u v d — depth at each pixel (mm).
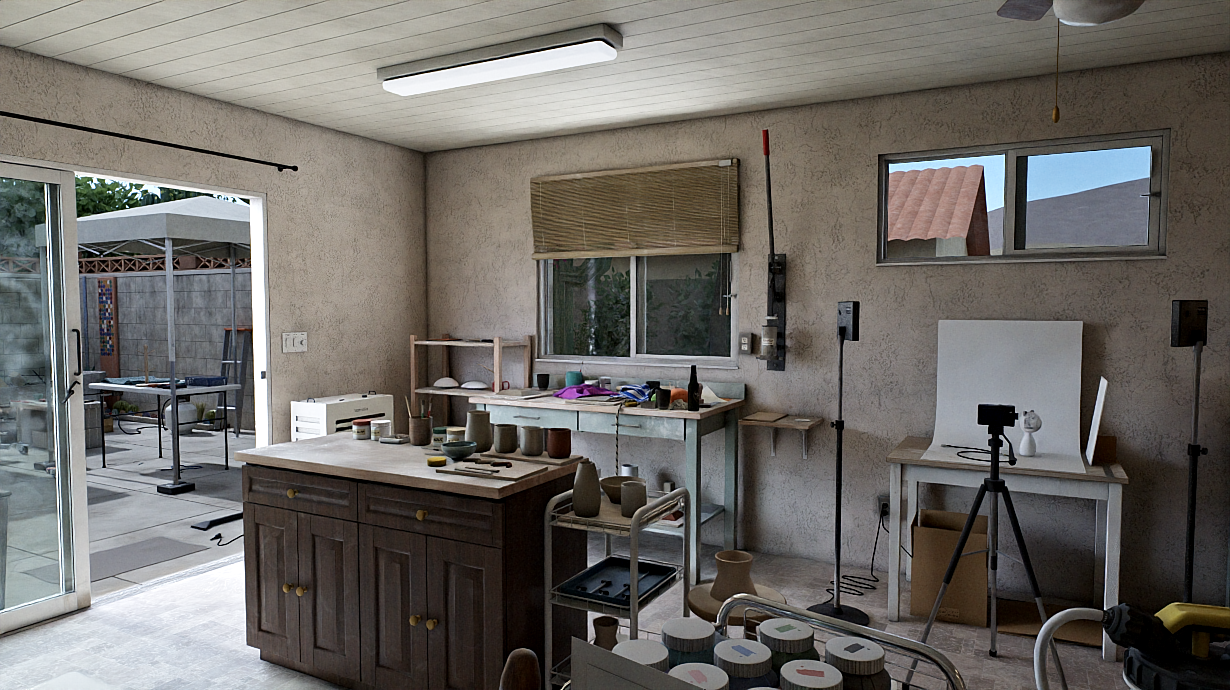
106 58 3405
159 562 4254
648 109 4284
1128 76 3494
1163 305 3472
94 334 10298
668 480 4691
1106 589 3061
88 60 3433
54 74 3410
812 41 3190
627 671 896
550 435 2771
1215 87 3347
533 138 5017
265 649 2970
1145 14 2897
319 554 2803
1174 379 3466
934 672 2972
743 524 4475
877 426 4090
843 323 3443
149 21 2965
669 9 2847
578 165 4888
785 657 1041
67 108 3459
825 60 3435
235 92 3943
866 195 4062
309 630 2844
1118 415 3574
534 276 5087
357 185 4944
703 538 4599
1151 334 3499
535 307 5095
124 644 3220
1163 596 3524
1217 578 3426
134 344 9870
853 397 4143
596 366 4895
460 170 5339
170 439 8239
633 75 3656
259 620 2987
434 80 3415
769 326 4177
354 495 2699
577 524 2505
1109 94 3532
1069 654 3125
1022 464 3250
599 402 4155
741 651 1004
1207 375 3408
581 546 2824
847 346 4145
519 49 3171
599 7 2828
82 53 3338
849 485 4175
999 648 3180
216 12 2875
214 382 6540
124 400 10036
